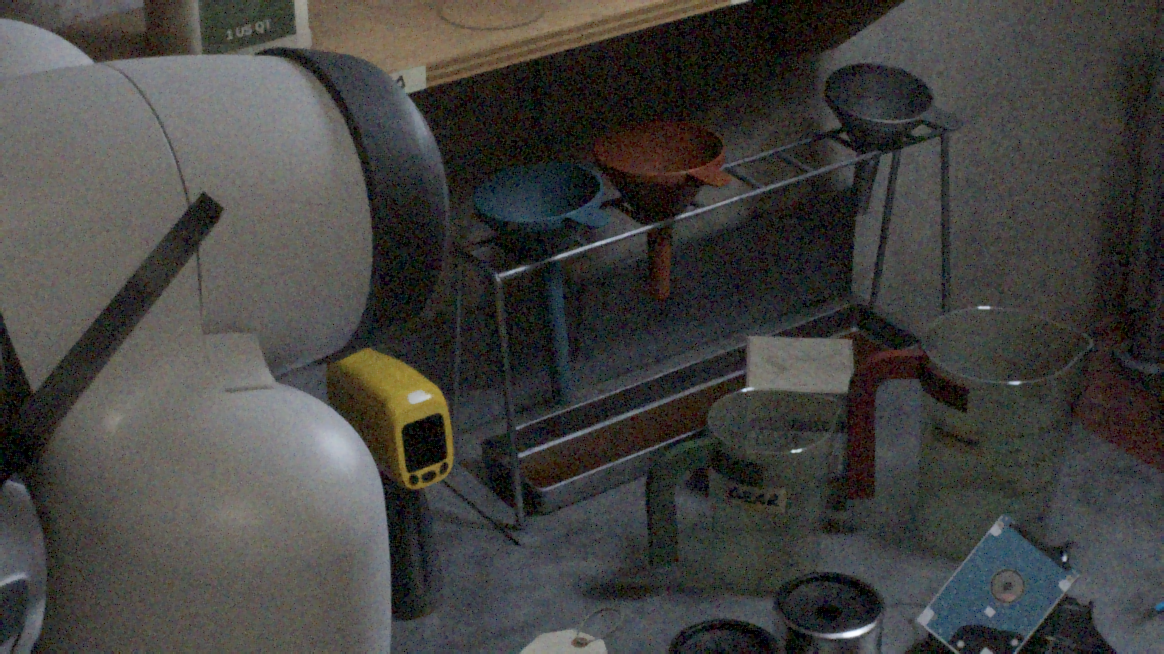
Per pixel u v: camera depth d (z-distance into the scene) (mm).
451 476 1838
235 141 679
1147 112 2280
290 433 659
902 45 2032
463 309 1856
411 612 1670
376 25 1533
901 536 1763
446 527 1780
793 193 2027
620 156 1798
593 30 1546
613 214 1911
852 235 2085
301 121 697
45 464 659
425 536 1655
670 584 1710
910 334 1988
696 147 1798
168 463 644
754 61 1934
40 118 657
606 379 1975
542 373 1927
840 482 1784
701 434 1855
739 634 1498
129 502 641
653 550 1670
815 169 2031
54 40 778
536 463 1852
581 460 1855
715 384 1960
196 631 641
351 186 701
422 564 1662
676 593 1700
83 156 653
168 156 665
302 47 1471
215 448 647
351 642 668
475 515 1794
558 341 1764
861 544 1754
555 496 1786
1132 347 2210
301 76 714
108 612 649
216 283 672
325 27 1531
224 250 671
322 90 712
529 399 1931
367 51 1493
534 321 1898
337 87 712
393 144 712
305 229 688
